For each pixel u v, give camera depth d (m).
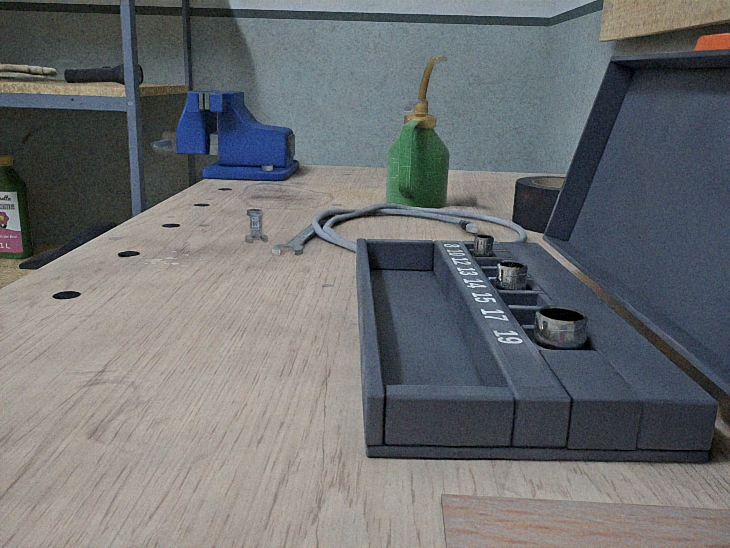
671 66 0.467
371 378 0.307
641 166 0.480
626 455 0.301
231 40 1.692
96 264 0.578
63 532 0.246
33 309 0.468
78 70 1.521
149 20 1.688
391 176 0.861
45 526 0.249
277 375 0.378
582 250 0.538
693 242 0.391
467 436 0.297
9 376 0.367
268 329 0.445
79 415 0.328
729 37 0.387
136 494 0.269
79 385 0.359
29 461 0.289
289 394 0.356
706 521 0.258
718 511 0.264
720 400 0.365
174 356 0.399
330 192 0.963
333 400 0.351
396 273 0.558
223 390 0.358
